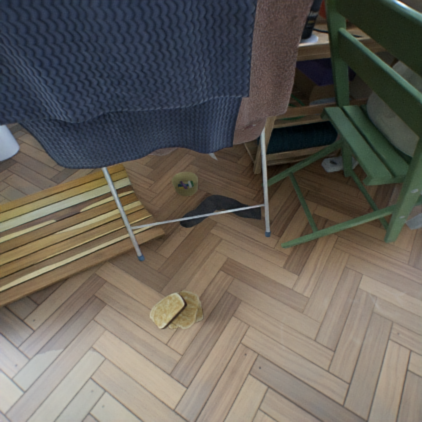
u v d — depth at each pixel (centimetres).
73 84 15.3
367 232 94.5
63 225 94.4
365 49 45.8
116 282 84.5
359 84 99.2
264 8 25.0
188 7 13.2
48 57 13.7
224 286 83.1
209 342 73.3
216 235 94.8
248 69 17.0
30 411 64.5
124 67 15.1
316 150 106.8
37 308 79.9
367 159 56.2
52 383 68.0
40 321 77.5
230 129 25.4
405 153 55.8
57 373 69.3
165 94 17.4
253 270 86.2
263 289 82.3
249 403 64.7
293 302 79.6
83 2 12.1
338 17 50.4
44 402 65.6
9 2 11.4
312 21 64.7
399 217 66.0
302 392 65.9
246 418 63.0
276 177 101.7
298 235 94.2
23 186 111.4
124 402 65.3
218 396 65.7
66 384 67.8
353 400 64.7
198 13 13.8
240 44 15.5
